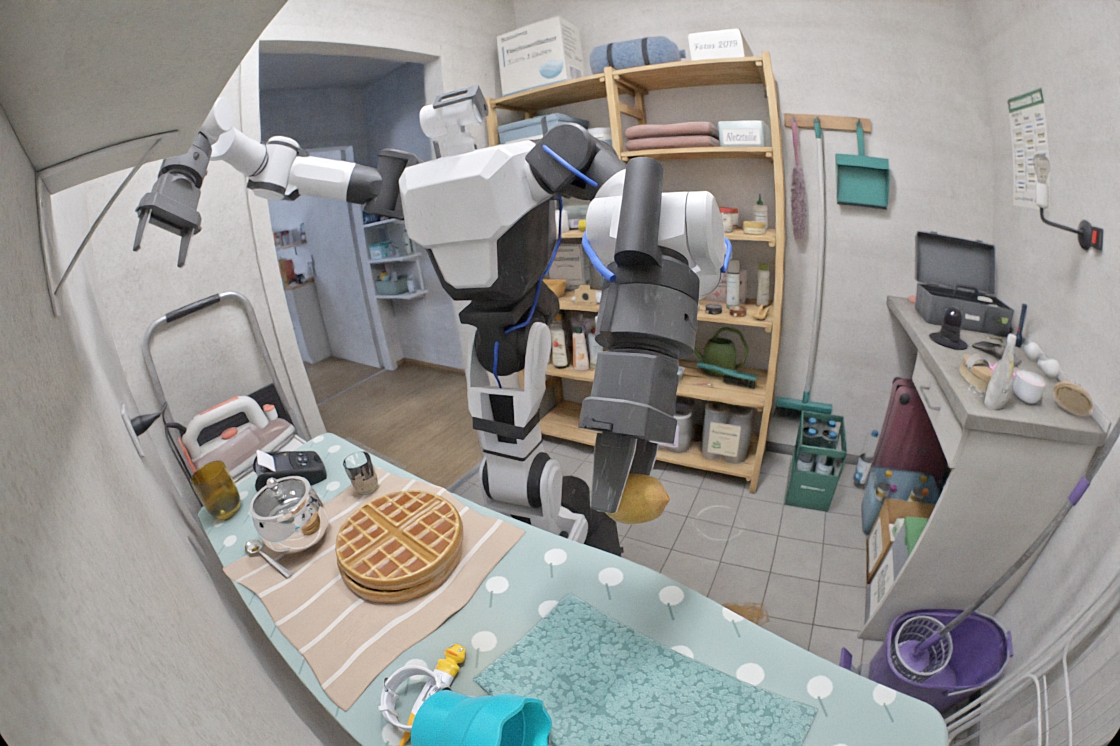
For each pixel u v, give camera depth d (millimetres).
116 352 613
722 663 305
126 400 528
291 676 505
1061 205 477
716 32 1074
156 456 680
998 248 949
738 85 1389
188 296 814
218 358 920
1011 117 634
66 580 60
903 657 630
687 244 347
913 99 991
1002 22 431
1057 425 415
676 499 1746
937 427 748
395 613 391
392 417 2719
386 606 403
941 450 1218
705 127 1262
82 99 95
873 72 1042
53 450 102
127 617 100
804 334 1666
